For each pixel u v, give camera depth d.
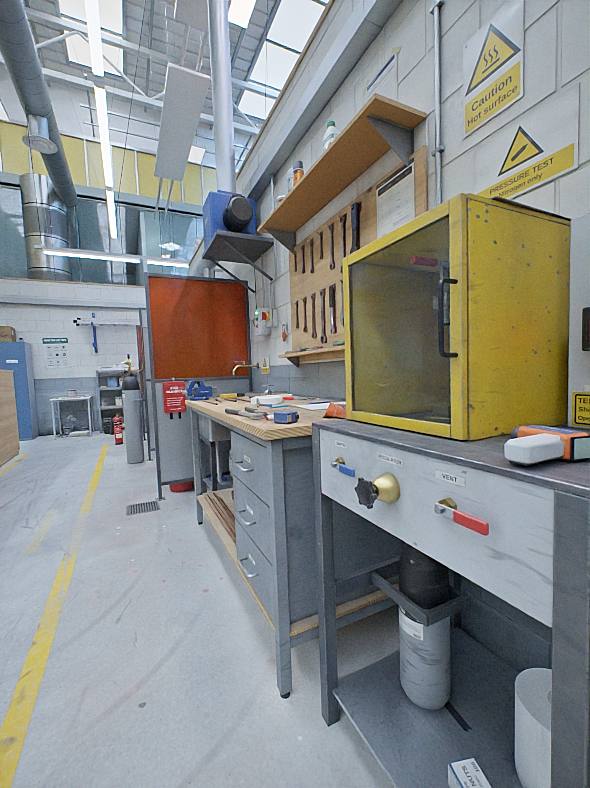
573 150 0.908
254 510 1.279
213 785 0.901
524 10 0.995
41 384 6.736
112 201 4.197
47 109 5.776
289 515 1.151
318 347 2.053
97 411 7.170
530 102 0.996
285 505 1.143
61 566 1.989
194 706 1.118
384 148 1.498
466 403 0.670
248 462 1.309
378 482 0.700
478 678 1.056
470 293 0.659
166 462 3.032
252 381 3.379
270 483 1.093
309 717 1.068
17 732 1.055
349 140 1.437
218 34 2.711
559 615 0.439
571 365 0.773
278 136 2.282
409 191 1.398
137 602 1.646
